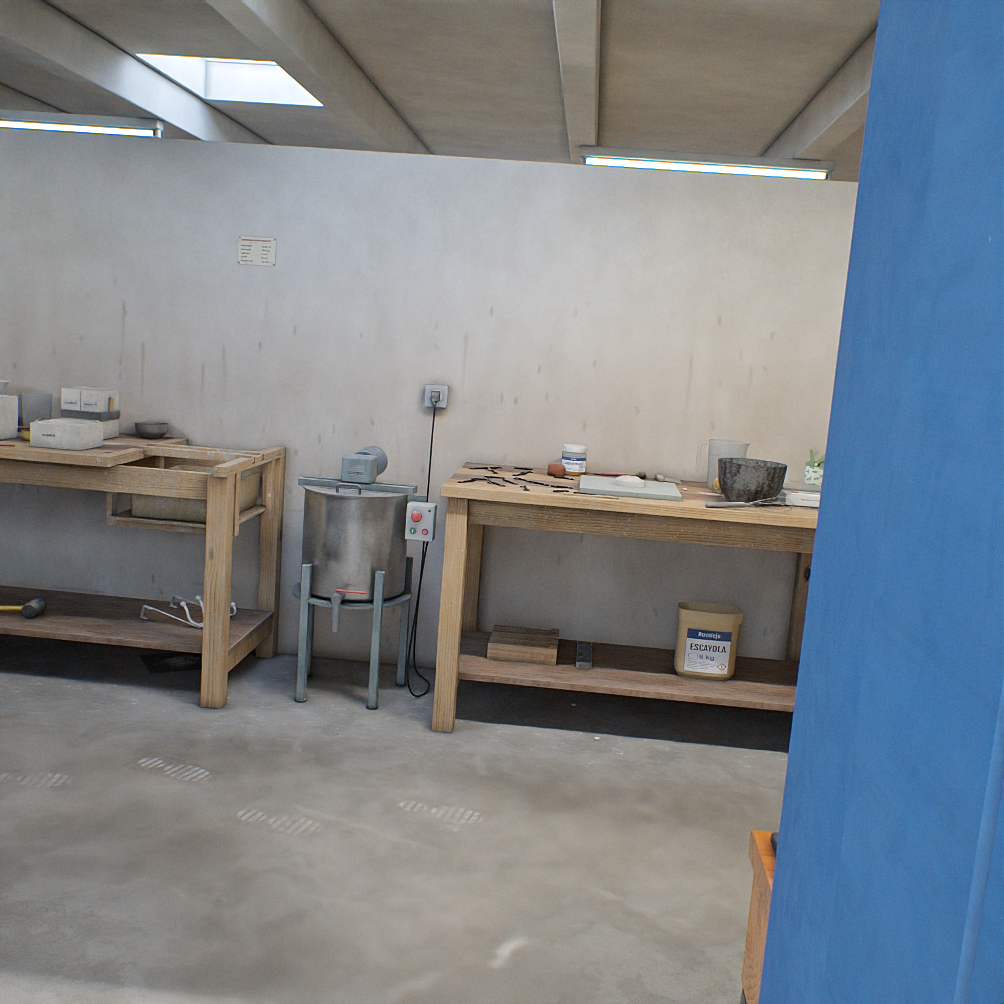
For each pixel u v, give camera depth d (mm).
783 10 3569
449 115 5692
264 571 4132
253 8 3329
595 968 2264
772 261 3871
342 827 2815
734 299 3902
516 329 3985
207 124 5881
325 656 4240
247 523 4186
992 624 210
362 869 2604
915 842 243
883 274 455
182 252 4048
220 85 5725
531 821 2934
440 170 3922
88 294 4103
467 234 3948
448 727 3536
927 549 252
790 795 547
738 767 3431
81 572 4274
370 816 2890
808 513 3387
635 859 2761
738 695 3553
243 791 2984
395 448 4091
